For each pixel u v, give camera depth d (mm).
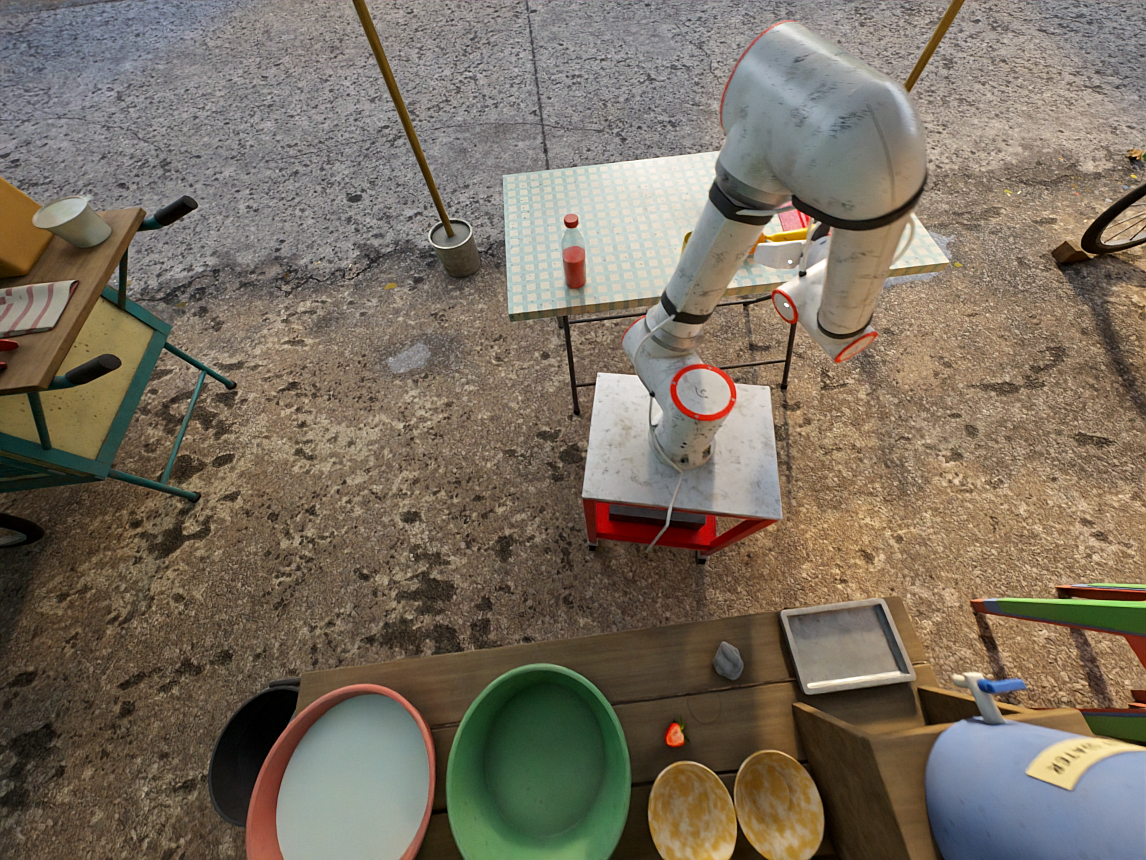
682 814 778
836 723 701
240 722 1085
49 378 874
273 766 755
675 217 1175
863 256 466
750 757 765
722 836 732
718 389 695
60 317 936
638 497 830
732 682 878
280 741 760
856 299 559
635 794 801
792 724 841
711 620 933
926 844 538
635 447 880
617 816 703
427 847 778
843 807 702
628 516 1199
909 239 526
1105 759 417
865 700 854
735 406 915
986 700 565
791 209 492
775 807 777
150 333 1463
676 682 882
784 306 784
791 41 412
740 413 907
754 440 876
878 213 403
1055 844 397
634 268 1090
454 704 880
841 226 431
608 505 1306
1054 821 405
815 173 404
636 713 860
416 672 910
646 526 1271
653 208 1197
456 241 1950
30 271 1012
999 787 468
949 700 780
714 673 886
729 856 705
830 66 387
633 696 874
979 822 474
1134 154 2302
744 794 779
